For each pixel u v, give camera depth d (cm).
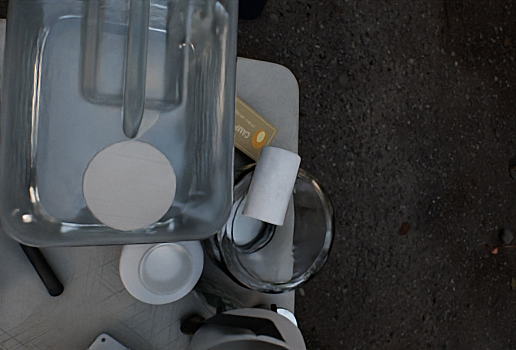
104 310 46.1
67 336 44.1
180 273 41.4
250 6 131.1
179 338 50.1
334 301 154.7
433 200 182.9
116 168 22.2
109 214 21.9
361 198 162.3
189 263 40.6
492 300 203.1
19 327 41.8
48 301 43.3
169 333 49.6
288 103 58.8
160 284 40.2
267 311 22.5
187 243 42.2
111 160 22.0
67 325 44.1
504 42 214.5
